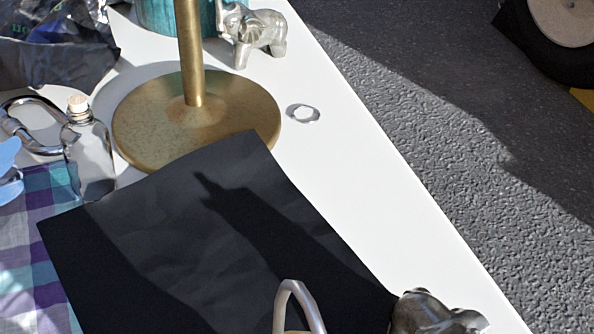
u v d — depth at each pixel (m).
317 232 0.532
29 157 0.588
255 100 0.640
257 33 0.680
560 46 1.907
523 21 2.022
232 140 0.588
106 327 0.457
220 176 0.566
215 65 0.710
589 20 1.833
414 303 0.417
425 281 0.499
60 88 0.669
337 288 0.491
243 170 0.573
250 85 0.662
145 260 0.504
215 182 0.563
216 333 0.456
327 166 0.594
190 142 0.586
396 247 0.524
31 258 0.501
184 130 0.595
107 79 0.683
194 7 0.531
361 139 0.625
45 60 0.632
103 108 0.646
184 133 0.593
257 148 0.589
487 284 0.499
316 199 0.561
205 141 0.588
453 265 0.512
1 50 0.629
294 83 0.690
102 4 0.730
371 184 0.578
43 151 0.577
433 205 0.561
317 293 0.486
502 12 2.174
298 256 0.512
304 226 0.536
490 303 0.486
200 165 0.567
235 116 0.615
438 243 0.529
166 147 0.582
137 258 0.505
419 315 0.411
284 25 0.697
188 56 0.561
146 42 0.740
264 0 0.825
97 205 0.543
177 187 0.558
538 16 1.970
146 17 0.737
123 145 0.587
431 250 0.523
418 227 0.541
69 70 0.637
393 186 0.577
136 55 0.720
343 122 0.643
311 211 0.550
